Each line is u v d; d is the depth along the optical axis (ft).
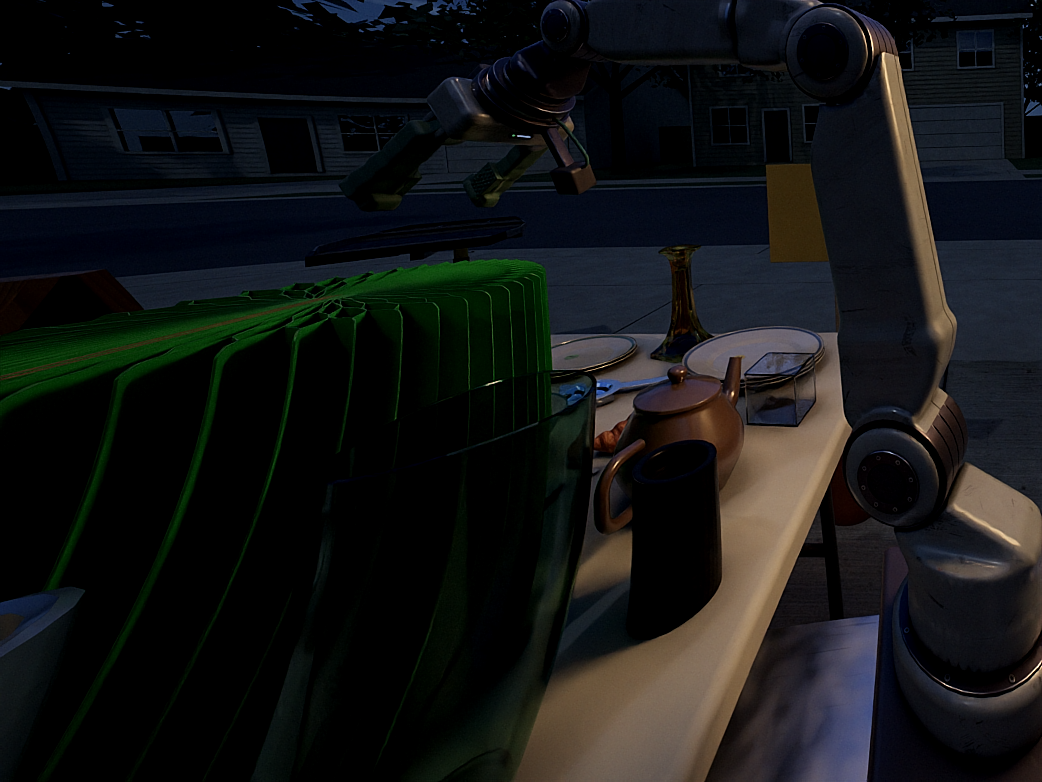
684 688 1.466
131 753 1.388
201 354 1.313
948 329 1.314
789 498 2.093
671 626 1.595
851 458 1.287
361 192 1.606
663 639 1.580
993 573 1.195
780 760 1.884
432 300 1.445
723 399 2.186
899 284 1.271
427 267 1.817
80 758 1.345
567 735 1.458
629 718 1.445
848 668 2.070
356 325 1.360
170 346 1.357
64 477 1.291
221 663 1.391
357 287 1.626
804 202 5.537
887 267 1.277
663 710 1.439
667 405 2.022
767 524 1.956
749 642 1.582
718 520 1.700
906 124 1.335
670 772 1.351
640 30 1.439
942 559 1.234
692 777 1.381
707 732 1.417
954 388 8.222
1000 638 1.195
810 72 1.258
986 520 1.262
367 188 1.600
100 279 6.036
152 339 1.397
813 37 1.249
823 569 4.874
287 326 1.360
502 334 1.527
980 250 17.504
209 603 1.378
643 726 1.425
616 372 3.281
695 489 1.608
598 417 2.756
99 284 6.036
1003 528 1.259
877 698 1.263
